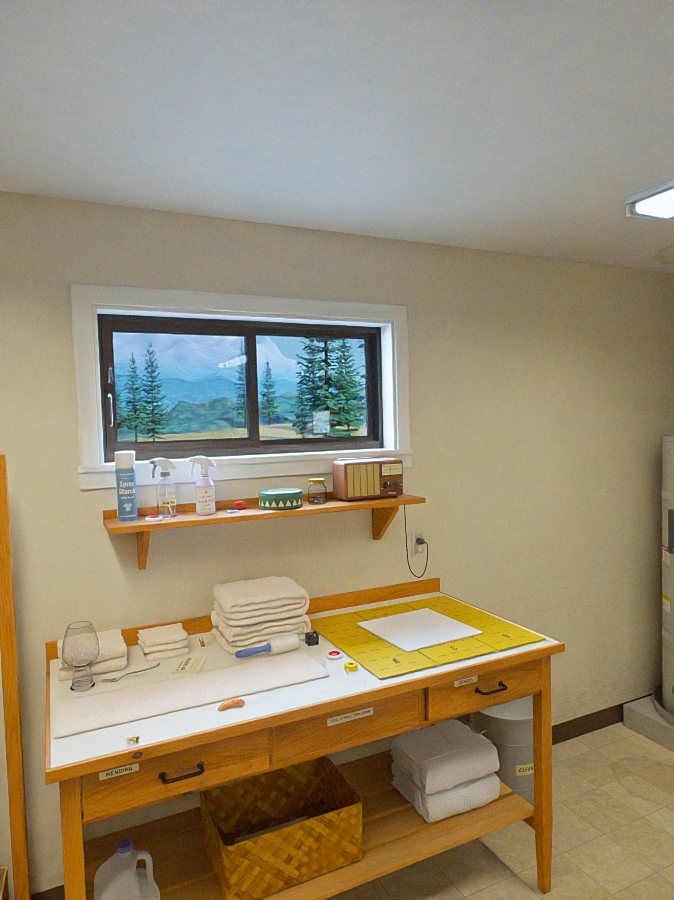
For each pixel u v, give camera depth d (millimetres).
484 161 1824
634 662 3319
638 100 1494
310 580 2459
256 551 2356
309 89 1403
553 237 2622
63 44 1213
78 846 1440
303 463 2417
